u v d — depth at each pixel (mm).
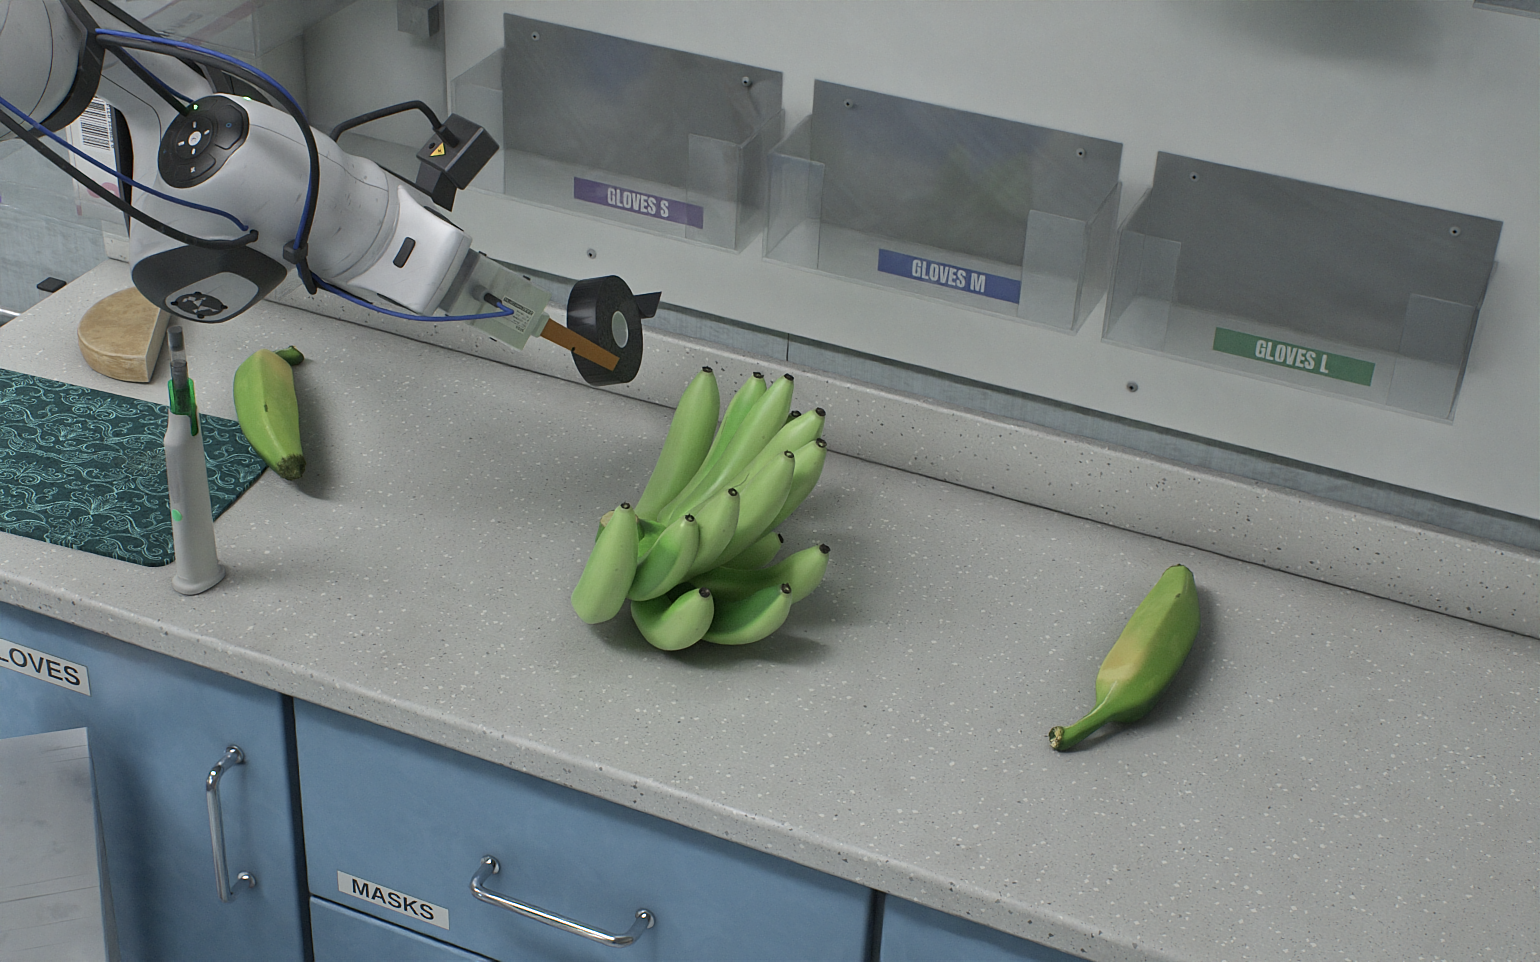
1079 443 1847
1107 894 1504
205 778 1799
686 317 1966
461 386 2020
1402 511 1775
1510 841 1565
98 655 1780
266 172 1495
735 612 1673
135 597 1736
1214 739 1645
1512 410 1685
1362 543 1784
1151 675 1641
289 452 1843
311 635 1705
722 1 1791
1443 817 1583
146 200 1561
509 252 1995
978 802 1576
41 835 1702
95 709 1814
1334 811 1584
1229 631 1757
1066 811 1572
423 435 1949
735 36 1801
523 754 1615
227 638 1698
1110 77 1688
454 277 1561
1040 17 1688
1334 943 1474
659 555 1621
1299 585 1813
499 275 1617
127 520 1816
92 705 1813
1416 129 1614
